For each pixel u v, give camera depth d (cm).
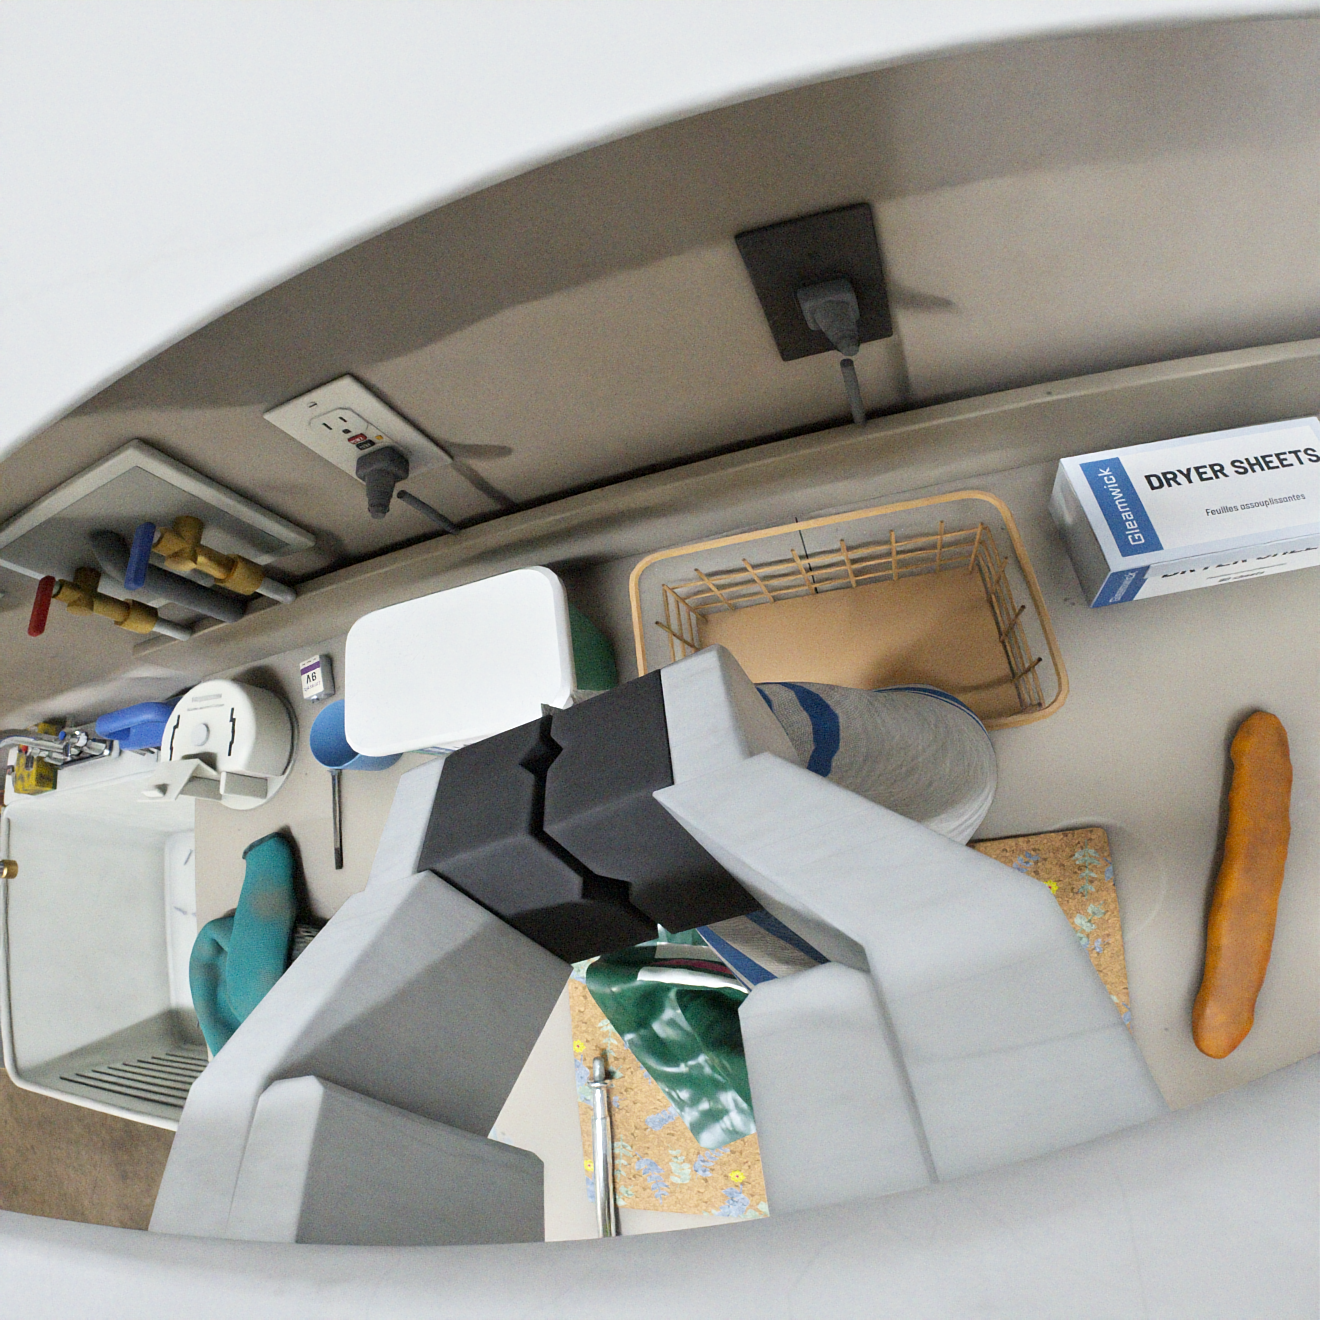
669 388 45.0
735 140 27.0
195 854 65.5
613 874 5.1
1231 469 39.1
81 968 92.2
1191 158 27.0
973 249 34.4
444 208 28.9
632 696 5.5
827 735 12.3
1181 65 21.6
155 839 113.1
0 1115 187.5
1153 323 40.4
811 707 11.5
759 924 6.8
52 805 89.7
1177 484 40.1
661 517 53.7
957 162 28.5
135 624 55.9
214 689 62.8
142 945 103.8
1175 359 44.2
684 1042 45.4
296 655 68.5
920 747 16.6
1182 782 41.4
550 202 29.5
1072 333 41.6
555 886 5.1
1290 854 37.6
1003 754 45.8
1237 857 36.8
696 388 45.2
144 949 103.9
